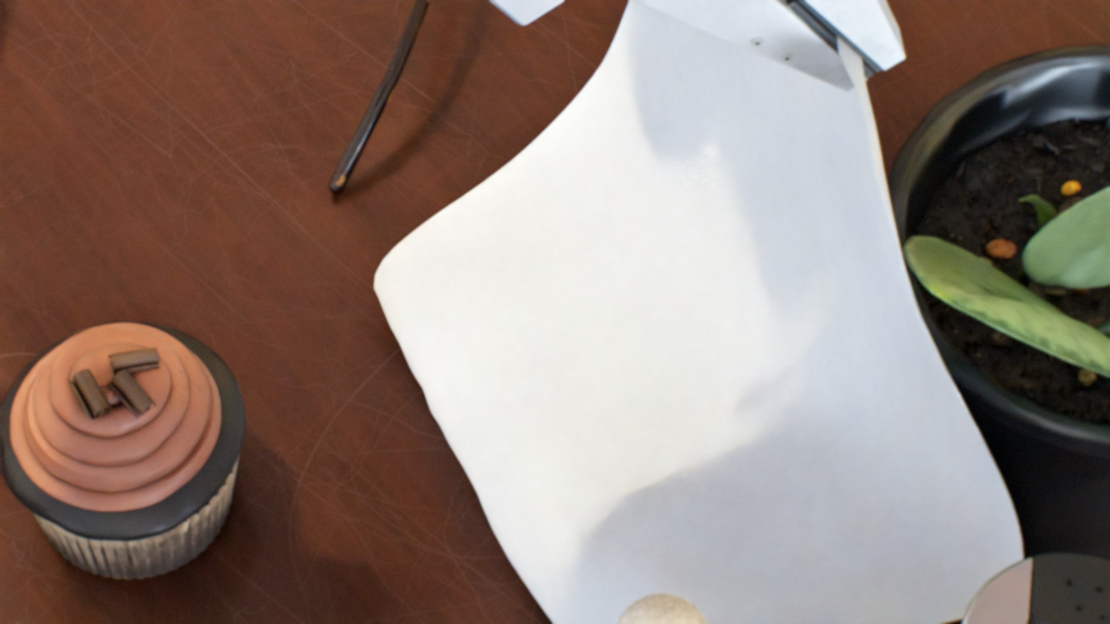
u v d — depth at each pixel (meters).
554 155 0.909
